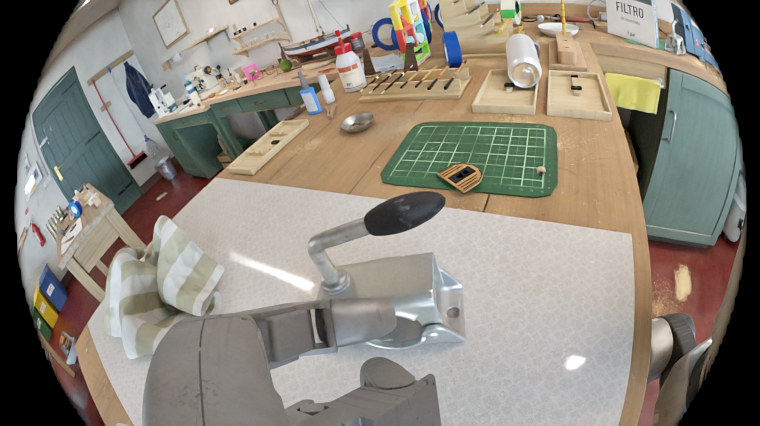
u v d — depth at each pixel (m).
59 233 1.081
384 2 1.362
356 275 0.233
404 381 0.097
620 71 0.710
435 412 0.092
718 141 0.568
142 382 0.258
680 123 0.665
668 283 0.885
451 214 0.340
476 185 0.365
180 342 0.069
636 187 0.288
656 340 0.274
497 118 0.477
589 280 0.231
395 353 0.238
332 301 0.150
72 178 2.306
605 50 0.685
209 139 2.709
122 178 2.919
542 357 0.199
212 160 2.777
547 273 0.251
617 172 0.314
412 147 0.470
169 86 2.826
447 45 0.628
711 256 0.829
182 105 2.335
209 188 0.574
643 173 0.938
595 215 0.281
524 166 0.367
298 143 0.608
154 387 0.051
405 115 0.570
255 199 0.484
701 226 0.804
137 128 2.991
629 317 0.192
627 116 1.155
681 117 0.650
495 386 0.195
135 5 2.084
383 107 0.628
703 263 0.839
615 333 0.188
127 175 2.975
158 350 0.064
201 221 0.485
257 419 0.051
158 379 0.053
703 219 0.782
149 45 2.466
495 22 0.761
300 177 0.500
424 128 0.506
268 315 0.124
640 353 0.168
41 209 1.879
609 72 0.735
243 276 0.354
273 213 0.438
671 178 0.802
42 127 1.724
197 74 2.006
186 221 0.502
